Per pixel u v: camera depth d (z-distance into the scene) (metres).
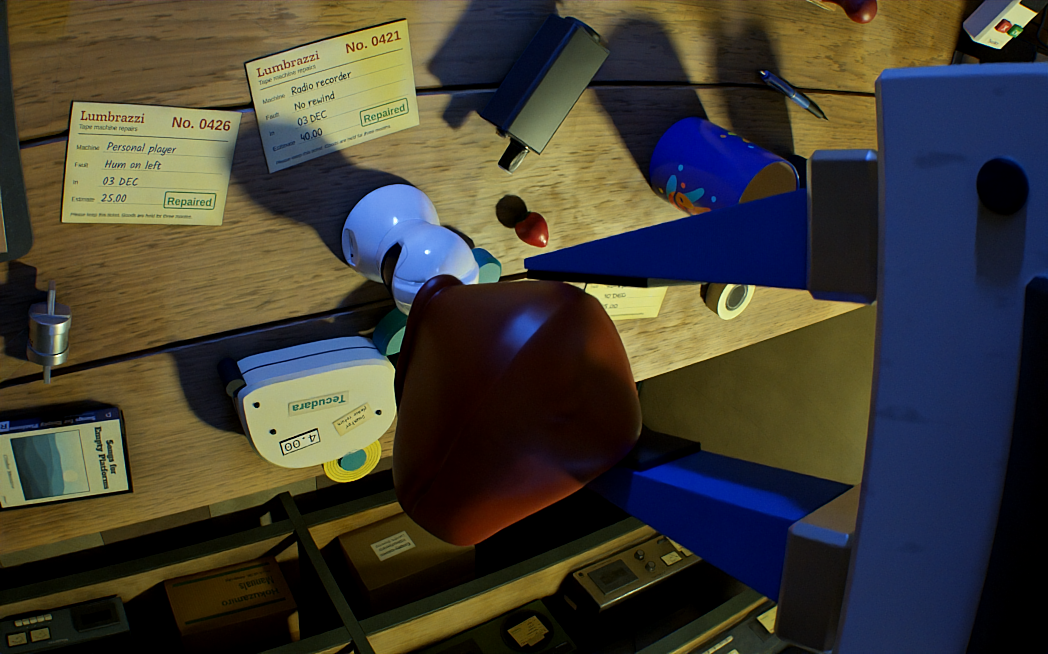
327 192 0.477
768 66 0.634
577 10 0.502
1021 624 0.053
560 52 0.464
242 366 0.497
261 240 0.469
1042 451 0.054
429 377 0.132
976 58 0.797
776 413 1.835
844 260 0.095
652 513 0.131
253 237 0.464
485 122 0.514
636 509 0.134
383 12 0.431
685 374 2.109
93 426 0.447
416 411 0.134
